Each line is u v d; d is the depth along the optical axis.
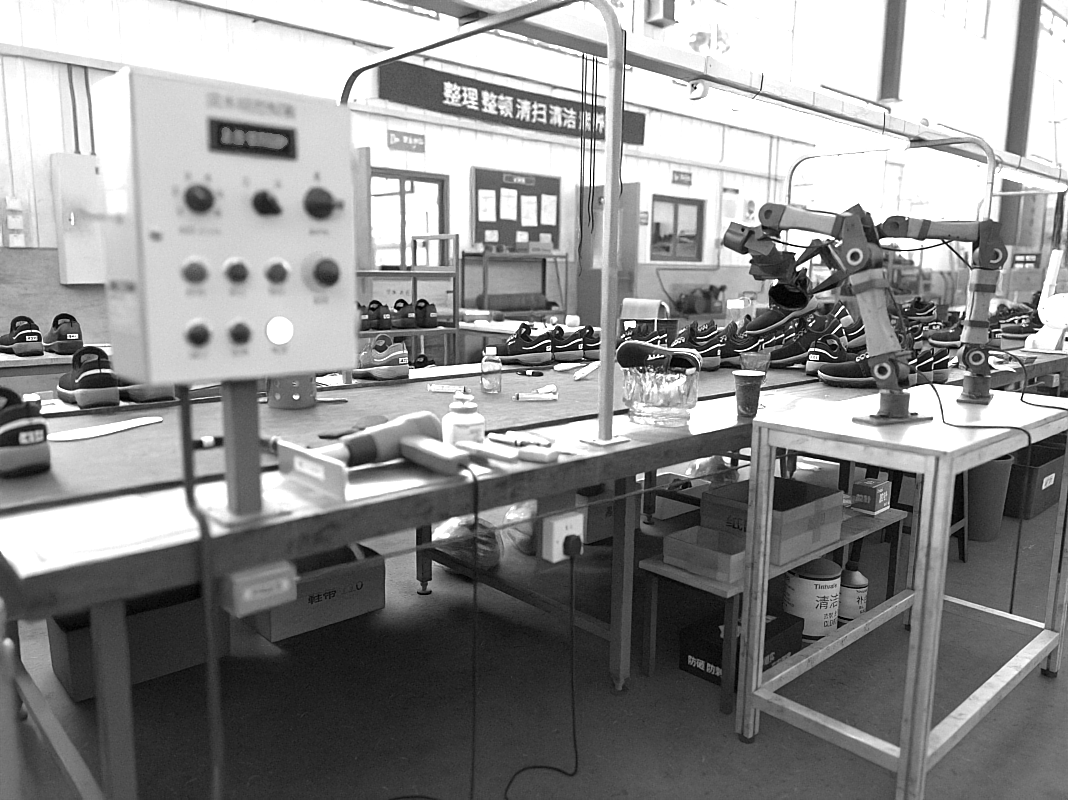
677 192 10.027
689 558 2.116
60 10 5.403
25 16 5.276
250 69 6.300
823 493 2.410
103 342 5.818
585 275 8.898
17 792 0.914
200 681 2.196
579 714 2.059
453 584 2.898
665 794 1.748
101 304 5.778
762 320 3.092
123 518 1.167
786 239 4.105
